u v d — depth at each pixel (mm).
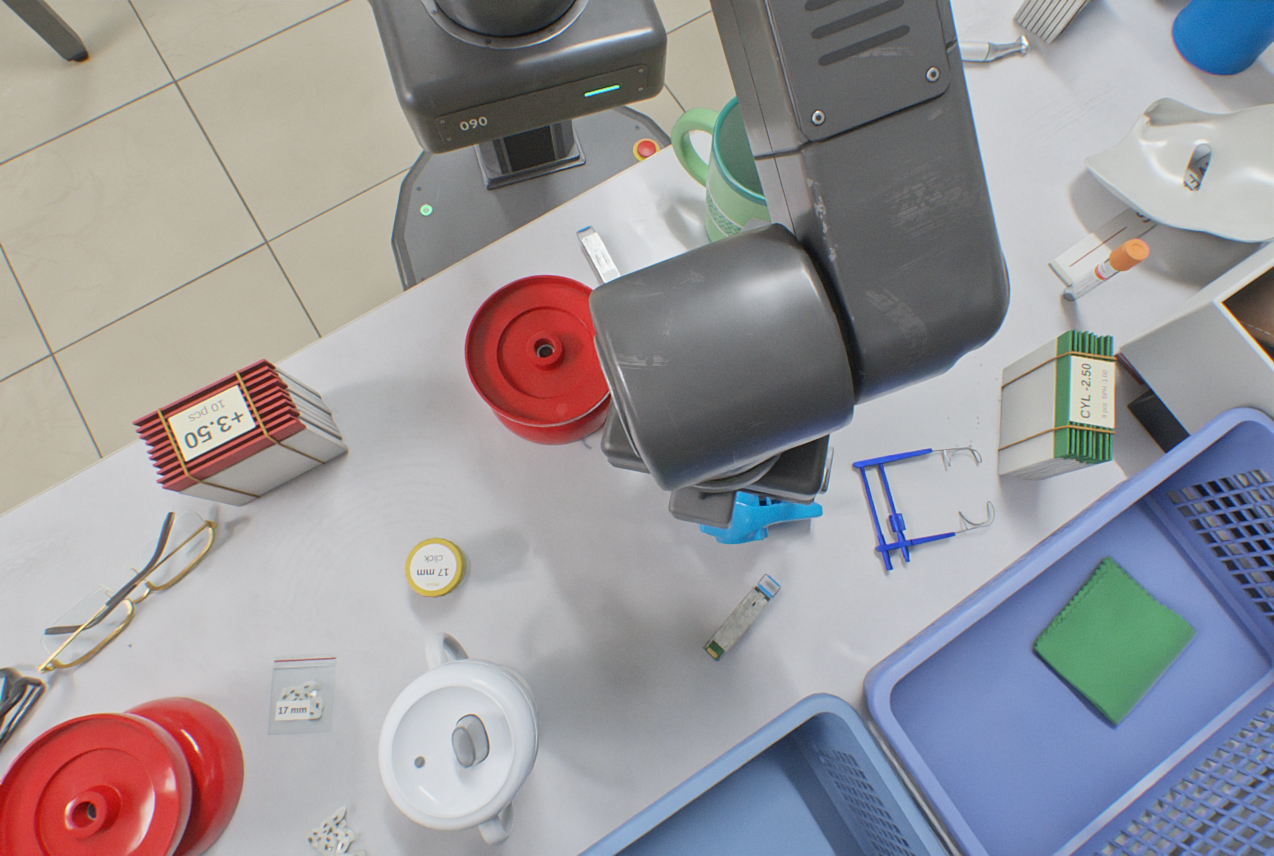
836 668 487
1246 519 496
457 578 461
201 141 1513
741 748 381
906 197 205
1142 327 555
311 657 479
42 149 1498
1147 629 486
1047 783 470
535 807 461
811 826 460
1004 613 496
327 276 1446
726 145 502
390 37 645
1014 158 589
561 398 466
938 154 202
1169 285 564
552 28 648
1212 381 454
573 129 1251
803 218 221
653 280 222
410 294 545
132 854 396
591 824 459
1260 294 498
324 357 531
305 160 1509
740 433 218
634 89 701
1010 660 489
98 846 400
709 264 220
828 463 384
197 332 1409
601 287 232
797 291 211
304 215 1477
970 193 207
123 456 509
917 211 207
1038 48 616
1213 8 583
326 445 485
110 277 1432
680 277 219
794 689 483
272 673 476
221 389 437
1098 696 475
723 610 494
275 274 1444
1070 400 449
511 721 370
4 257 1437
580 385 469
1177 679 489
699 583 498
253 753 464
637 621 491
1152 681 478
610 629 489
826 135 197
